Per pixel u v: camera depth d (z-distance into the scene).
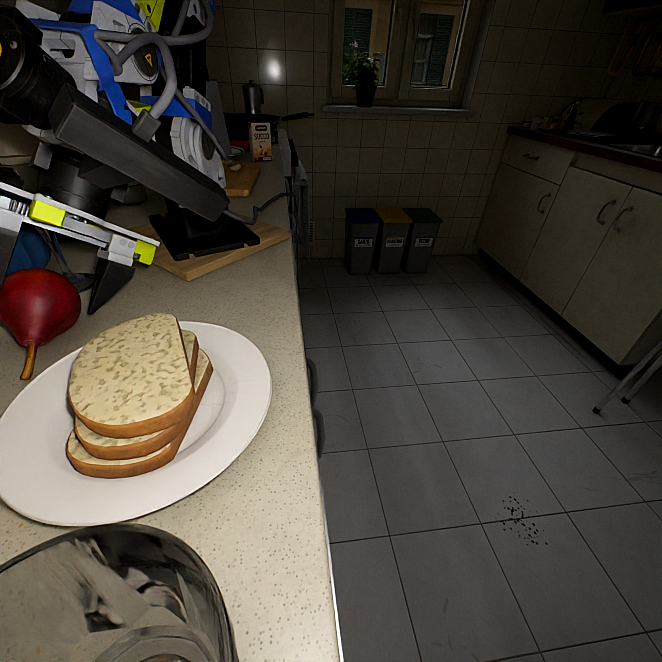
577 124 2.018
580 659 0.828
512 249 2.225
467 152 2.242
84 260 0.482
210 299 0.413
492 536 1.044
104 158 0.225
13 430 0.238
